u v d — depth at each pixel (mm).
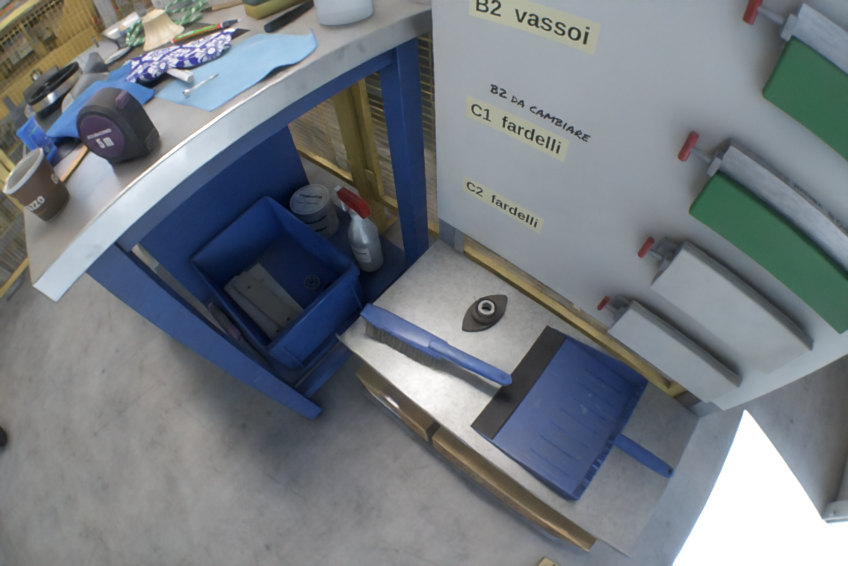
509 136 456
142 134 270
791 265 244
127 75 385
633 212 398
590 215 454
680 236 367
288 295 963
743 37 179
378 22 383
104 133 247
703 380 443
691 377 461
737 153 241
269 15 448
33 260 230
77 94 389
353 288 854
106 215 254
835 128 144
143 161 277
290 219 931
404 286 740
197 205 801
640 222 400
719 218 286
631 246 436
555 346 648
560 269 577
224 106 306
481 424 591
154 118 318
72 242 236
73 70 410
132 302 351
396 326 631
